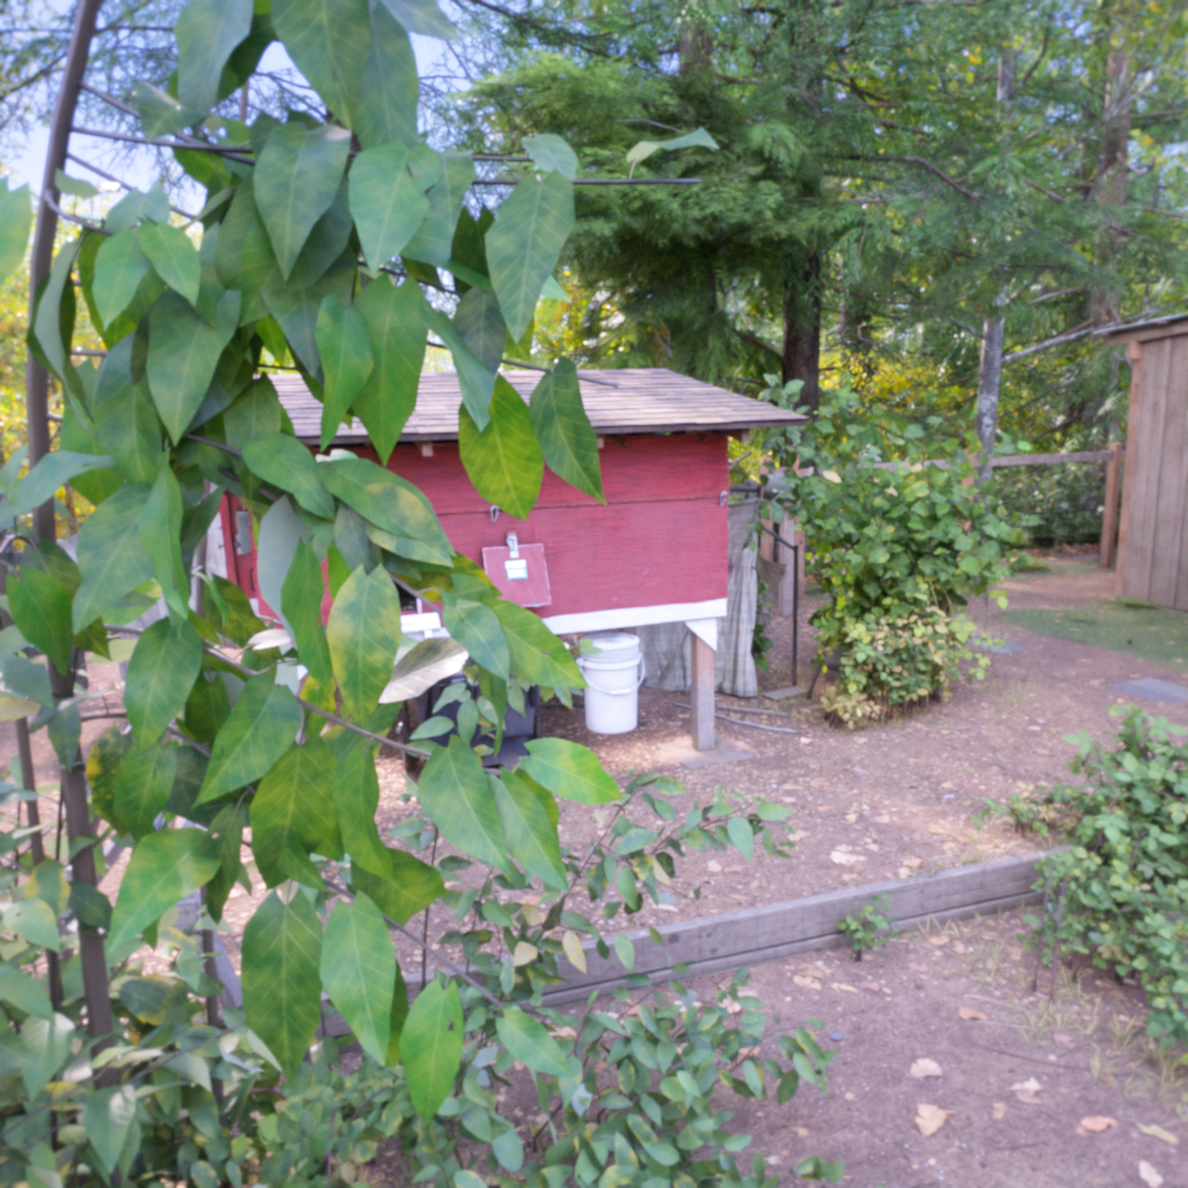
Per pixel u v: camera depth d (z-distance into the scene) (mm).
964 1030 2679
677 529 4204
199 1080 1313
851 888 3176
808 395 9003
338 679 806
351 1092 1740
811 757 4407
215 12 899
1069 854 3032
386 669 803
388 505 841
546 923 2385
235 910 3165
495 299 847
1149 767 3254
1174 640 6321
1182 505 7116
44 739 5043
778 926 3063
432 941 2930
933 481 4726
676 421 3797
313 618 845
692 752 4503
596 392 4507
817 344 8964
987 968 2997
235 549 4464
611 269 7490
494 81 6133
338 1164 1832
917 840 3515
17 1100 1545
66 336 906
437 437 3489
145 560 893
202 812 1083
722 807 2219
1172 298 9950
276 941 960
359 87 826
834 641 5162
